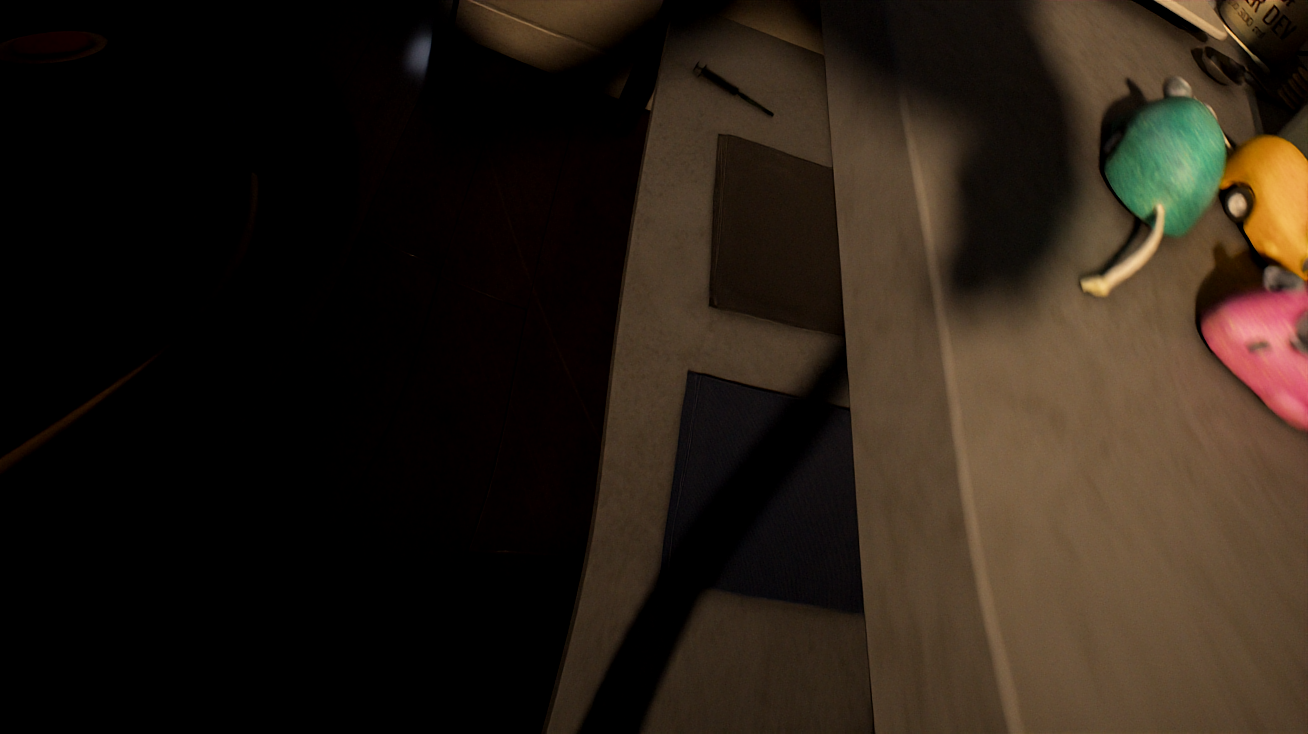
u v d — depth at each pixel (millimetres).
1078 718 76
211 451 578
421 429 655
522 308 871
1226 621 95
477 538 604
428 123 1025
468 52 1189
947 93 188
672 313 682
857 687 453
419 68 1098
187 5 900
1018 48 232
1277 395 137
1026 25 251
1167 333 147
